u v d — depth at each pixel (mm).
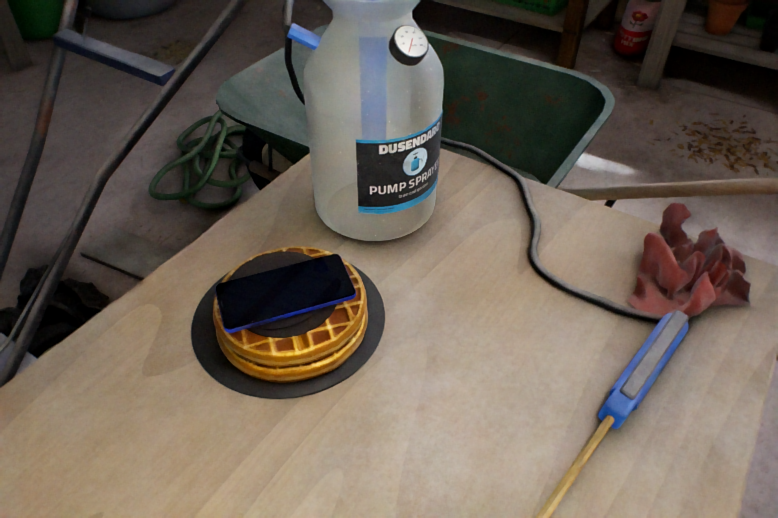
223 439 624
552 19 2791
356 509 572
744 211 2095
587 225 867
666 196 1560
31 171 1259
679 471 599
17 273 1876
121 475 596
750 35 2594
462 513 569
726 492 584
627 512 570
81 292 1728
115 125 2491
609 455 612
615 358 698
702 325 734
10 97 2655
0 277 1268
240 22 3228
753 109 2586
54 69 1277
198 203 2066
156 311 749
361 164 739
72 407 651
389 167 743
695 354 703
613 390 639
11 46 2768
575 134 1584
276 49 2996
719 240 787
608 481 592
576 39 2720
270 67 1645
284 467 602
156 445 619
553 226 865
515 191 924
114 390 667
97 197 1185
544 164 1672
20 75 2801
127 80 2767
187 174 2175
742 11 2778
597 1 2945
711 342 715
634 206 2115
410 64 670
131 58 1185
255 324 668
